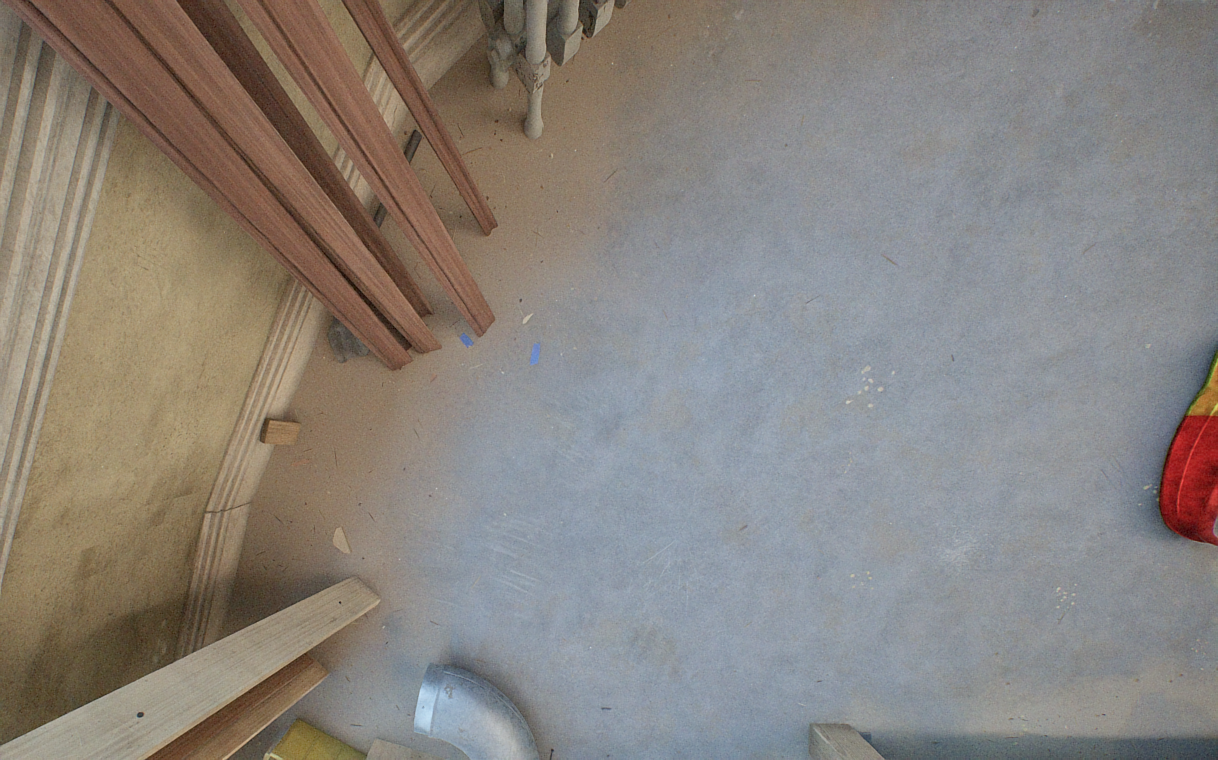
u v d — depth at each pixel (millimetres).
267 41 339
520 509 979
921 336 814
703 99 787
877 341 825
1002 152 747
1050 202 751
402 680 1105
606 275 864
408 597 1058
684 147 805
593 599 998
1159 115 711
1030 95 727
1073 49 709
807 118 773
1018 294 782
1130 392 789
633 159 819
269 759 1057
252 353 820
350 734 1159
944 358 816
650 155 815
